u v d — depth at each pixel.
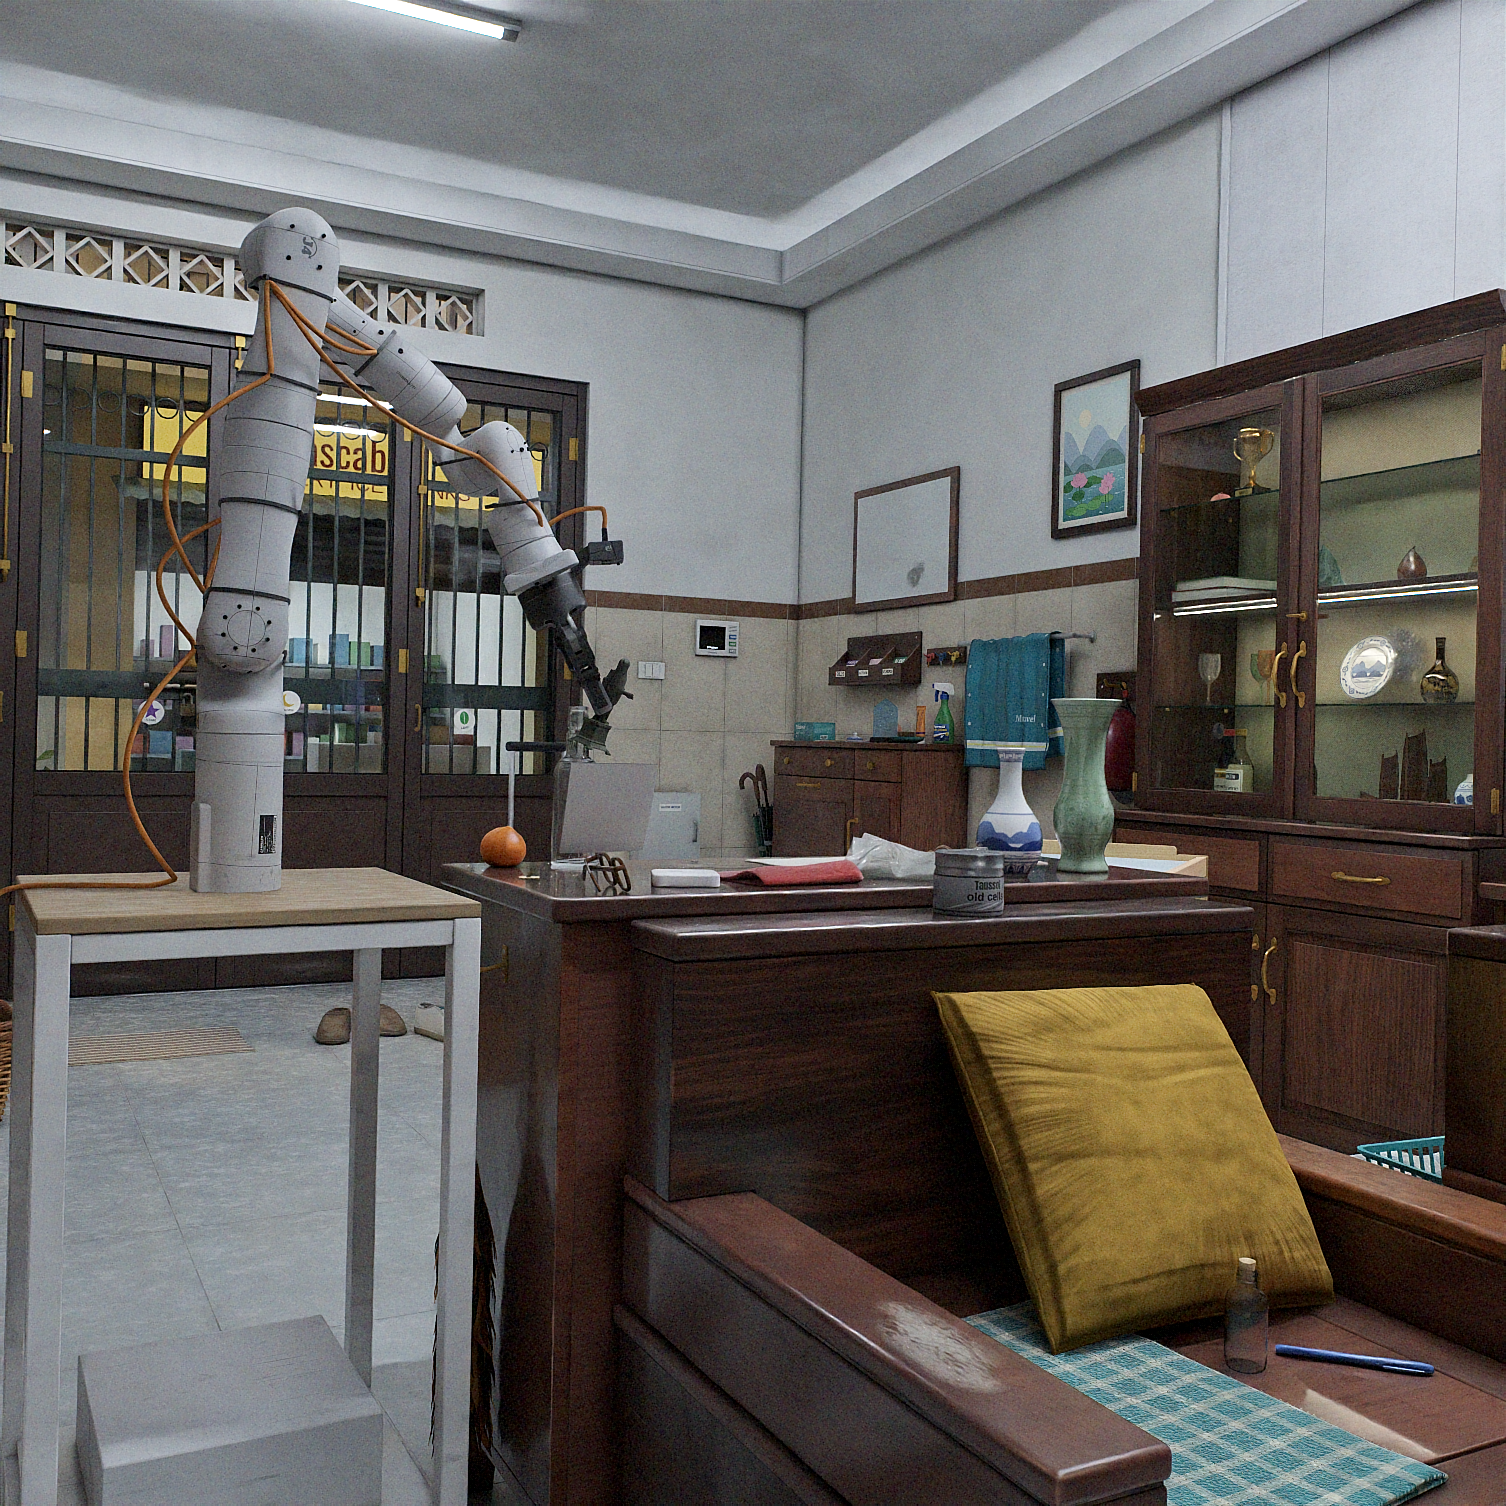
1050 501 5.014
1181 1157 1.500
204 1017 4.956
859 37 4.479
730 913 1.687
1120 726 4.537
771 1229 1.408
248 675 1.661
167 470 1.545
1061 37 4.451
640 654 6.190
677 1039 1.485
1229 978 1.835
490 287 5.877
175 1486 1.479
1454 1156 1.670
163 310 5.317
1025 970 1.688
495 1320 1.777
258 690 1.657
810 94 4.882
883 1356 1.130
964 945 1.646
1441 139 3.681
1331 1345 1.466
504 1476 1.735
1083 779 2.063
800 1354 1.244
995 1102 1.526
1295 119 4.093
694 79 4.791
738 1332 1.344
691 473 6.295
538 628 1.796
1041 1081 1.516
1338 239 3.954
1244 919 1.840
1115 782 4.562
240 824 1.601
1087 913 1.736
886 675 5.715
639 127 5.178
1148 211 4.621
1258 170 4.208
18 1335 1.708
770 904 1.710
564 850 1.777
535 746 4.473
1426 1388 1.372
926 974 1.624
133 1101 3.834
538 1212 1.652
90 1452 1.553
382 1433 1.580
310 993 5.447
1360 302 3.887
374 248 5.664
